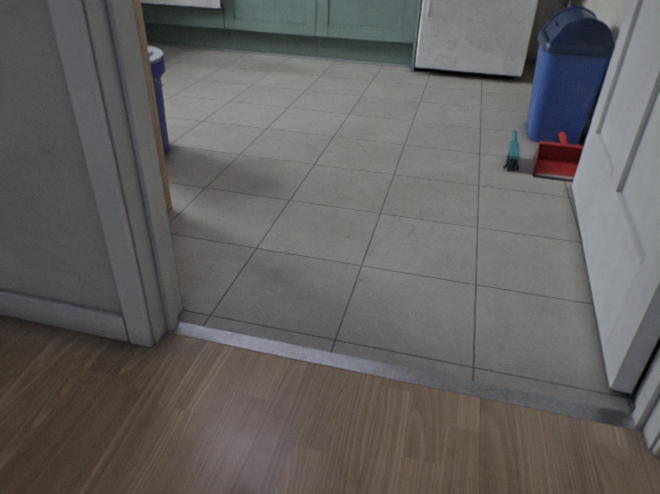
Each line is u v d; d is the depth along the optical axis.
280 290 1.299
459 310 1.251
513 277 1.371
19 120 0.905
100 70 0.816
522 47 2.847
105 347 1.117
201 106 2.481
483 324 1.211
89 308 1.117
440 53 2.968
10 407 0.979
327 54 3.295
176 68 3.050
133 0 1.279
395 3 2.990
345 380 1.056
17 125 0.911
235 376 1.057
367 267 1.393
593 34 1.913
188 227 1.543
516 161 1.924
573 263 1.433
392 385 1.048
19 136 0.923
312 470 0.884
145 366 1.074
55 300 1.138
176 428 0.949
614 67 1.529
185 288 1.297
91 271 1.060
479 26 2.846
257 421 0.966
